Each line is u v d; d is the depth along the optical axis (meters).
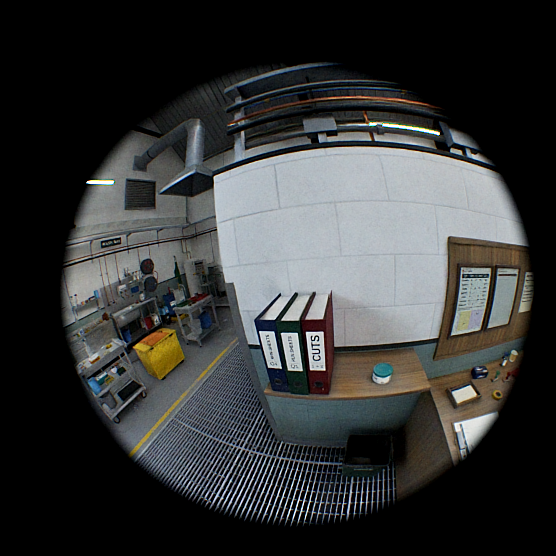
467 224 0.541
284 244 0.779
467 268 0.581
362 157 0.584
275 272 0.825
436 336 0.740
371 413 0.981
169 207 4.619
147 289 3.973
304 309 0.619
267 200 0.733
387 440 0.875
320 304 0.679
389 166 0.569
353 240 0.712
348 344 0.856
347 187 0.647
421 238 0.636
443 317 0.694
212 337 3.526
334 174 0.640
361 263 0.733
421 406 0.776
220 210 0.788
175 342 2.530
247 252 0.825
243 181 0.722
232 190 0.746
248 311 0.918
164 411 1.514
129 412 1.294
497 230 0.479
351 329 0.829
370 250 0.709
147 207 3.673
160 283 4.568
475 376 0.609
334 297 0.802
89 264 2.103
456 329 0.675
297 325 0.546
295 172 0.669
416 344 0.778
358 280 0.757
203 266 4.983
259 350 0.981
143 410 1.419
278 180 0.694
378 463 0.827
